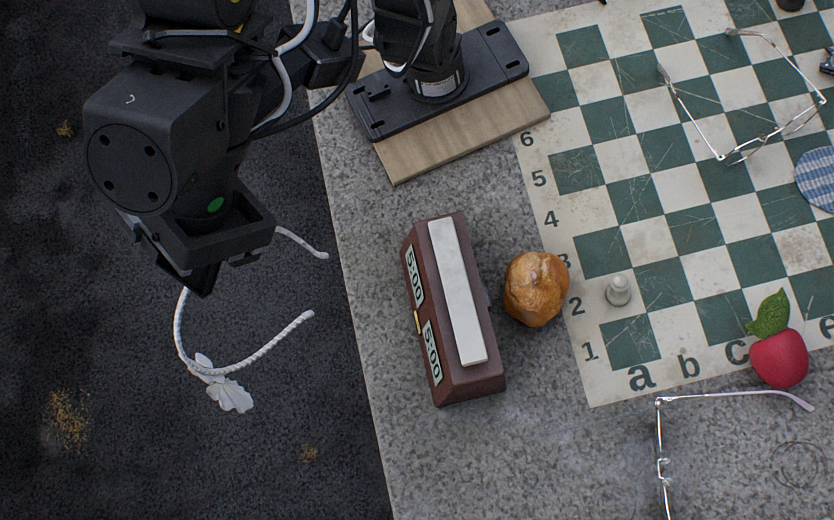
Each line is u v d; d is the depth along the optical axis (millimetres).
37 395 1856
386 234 1099
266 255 1912
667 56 1144
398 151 1125
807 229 1048
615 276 1011
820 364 994
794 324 1012
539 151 1116
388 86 1136
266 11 2125
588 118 1125
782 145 1087
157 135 557
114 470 1786
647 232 1067
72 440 1815
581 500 971
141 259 1938
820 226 1048
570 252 1068
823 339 1002
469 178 1114
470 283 1008
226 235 678
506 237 1083
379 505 1713
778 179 1073
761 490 955
